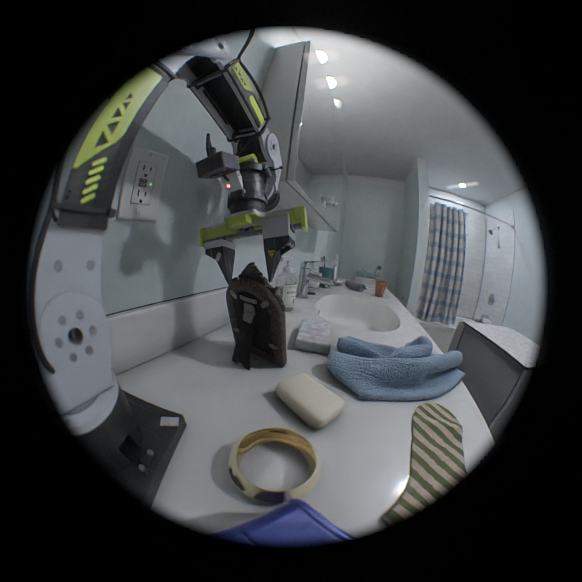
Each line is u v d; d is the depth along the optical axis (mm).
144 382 177
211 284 374
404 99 639
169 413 134
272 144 251
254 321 265
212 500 63
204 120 227
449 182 1541
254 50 197
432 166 1401
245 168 238
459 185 1464
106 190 61
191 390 194
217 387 212
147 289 232
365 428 158
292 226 242
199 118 215
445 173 1396
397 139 1207
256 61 234
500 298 1239
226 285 423
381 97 721
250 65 229
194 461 98
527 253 688
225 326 409
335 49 362
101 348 71
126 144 59
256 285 243
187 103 175
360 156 1786
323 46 353
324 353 332
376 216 2388
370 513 51
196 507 51
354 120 1129
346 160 1976
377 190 2303
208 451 115
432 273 1543
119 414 71
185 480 74
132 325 195
